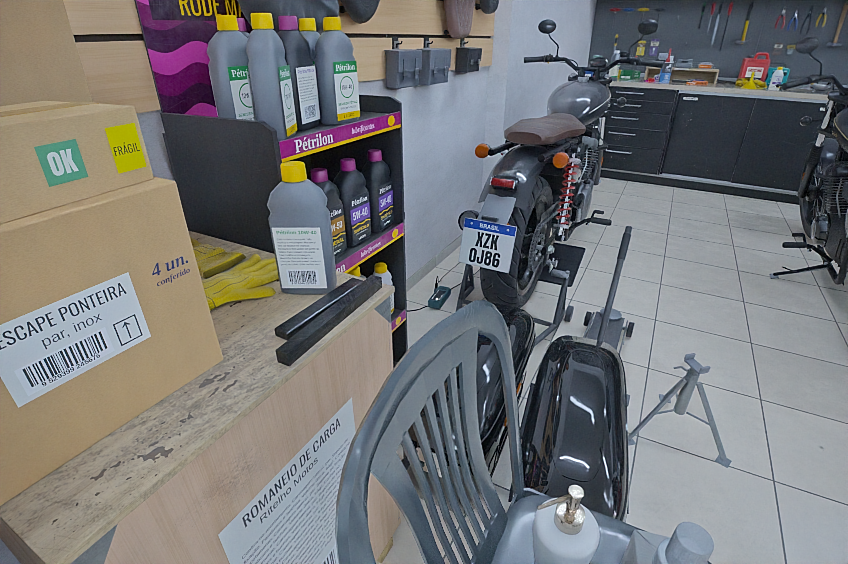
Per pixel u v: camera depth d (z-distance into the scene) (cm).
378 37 168.4
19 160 40.8
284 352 63.8
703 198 381.1
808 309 223.1
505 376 77.2
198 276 58.7
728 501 129.5
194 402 57.9
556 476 96.4
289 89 92.0
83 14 83.4
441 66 197.4
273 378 62.2
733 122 365.6
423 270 251.1
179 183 107.3
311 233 76.2
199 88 107.2
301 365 65.4
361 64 160.6
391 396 50.4
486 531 73.4
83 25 83.8
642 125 394.4
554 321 201.5
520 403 166.6
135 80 94.9
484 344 137.4
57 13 60.1
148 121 101.7
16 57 57.3
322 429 75.4
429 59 187.7
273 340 70.0
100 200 46.5
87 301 47.2
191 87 105.3
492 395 120.5
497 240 161.5
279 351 64.0
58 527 42.4
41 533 41.8
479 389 120.4
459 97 243.0
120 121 48.5
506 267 161.7
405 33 180.3
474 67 229.7
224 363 65.0
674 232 313.1
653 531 121.9
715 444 148.4
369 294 81.1
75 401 48.5
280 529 70.9
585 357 132.4
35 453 46.1
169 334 56.9
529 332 149.3
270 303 79.8
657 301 230.5
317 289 81.6
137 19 92.2
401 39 178.8
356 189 119.5
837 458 142.0
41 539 41.3
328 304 76.5
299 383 67.1
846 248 202.8
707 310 222.7
